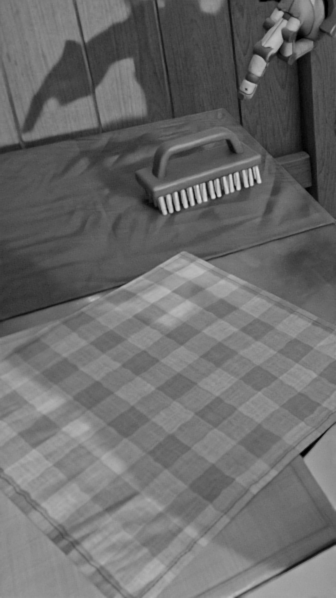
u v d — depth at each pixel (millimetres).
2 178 911
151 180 803
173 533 442
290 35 812
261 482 473
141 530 445
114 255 738
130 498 466
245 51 1591
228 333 615
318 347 599
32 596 410
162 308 648
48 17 1371
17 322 646
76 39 1412
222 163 837
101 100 1485
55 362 588
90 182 892
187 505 460
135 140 1006
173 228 783
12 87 1392
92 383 564
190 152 963
